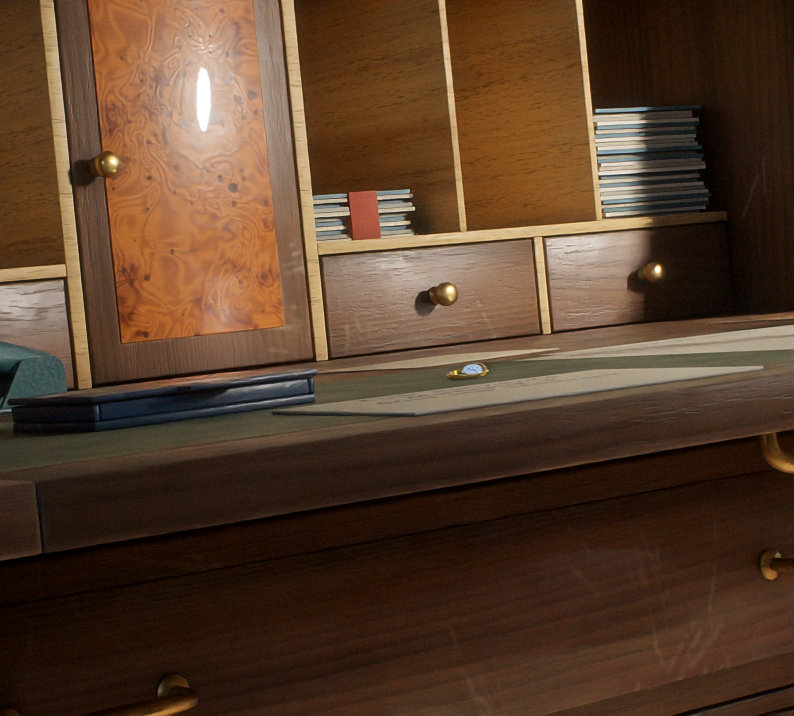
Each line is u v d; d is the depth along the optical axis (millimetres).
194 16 1402
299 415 839
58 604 1018
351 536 1116
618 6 1753
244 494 675
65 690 1019
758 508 1284
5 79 1390
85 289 1353
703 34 1676
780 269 1634
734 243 1671
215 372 1433
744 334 1194
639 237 1621
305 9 1663
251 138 1425
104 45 1363
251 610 1079
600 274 1598
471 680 1157
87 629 1026
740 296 1672
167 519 659
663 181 1656
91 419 858
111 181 1364
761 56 1627
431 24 1533
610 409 763
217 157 1409
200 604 1062
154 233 1381
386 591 1127
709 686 1259
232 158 1416
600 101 1783
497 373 1028
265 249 1429
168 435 791
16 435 886
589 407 758
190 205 1397
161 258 1383
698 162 1673
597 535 1211
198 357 1398
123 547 1040
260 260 1426
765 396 808
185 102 1396
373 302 1479
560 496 1198
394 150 1585
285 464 685
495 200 1700
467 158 1724
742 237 1664
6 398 1069
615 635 1217
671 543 1243
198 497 666
